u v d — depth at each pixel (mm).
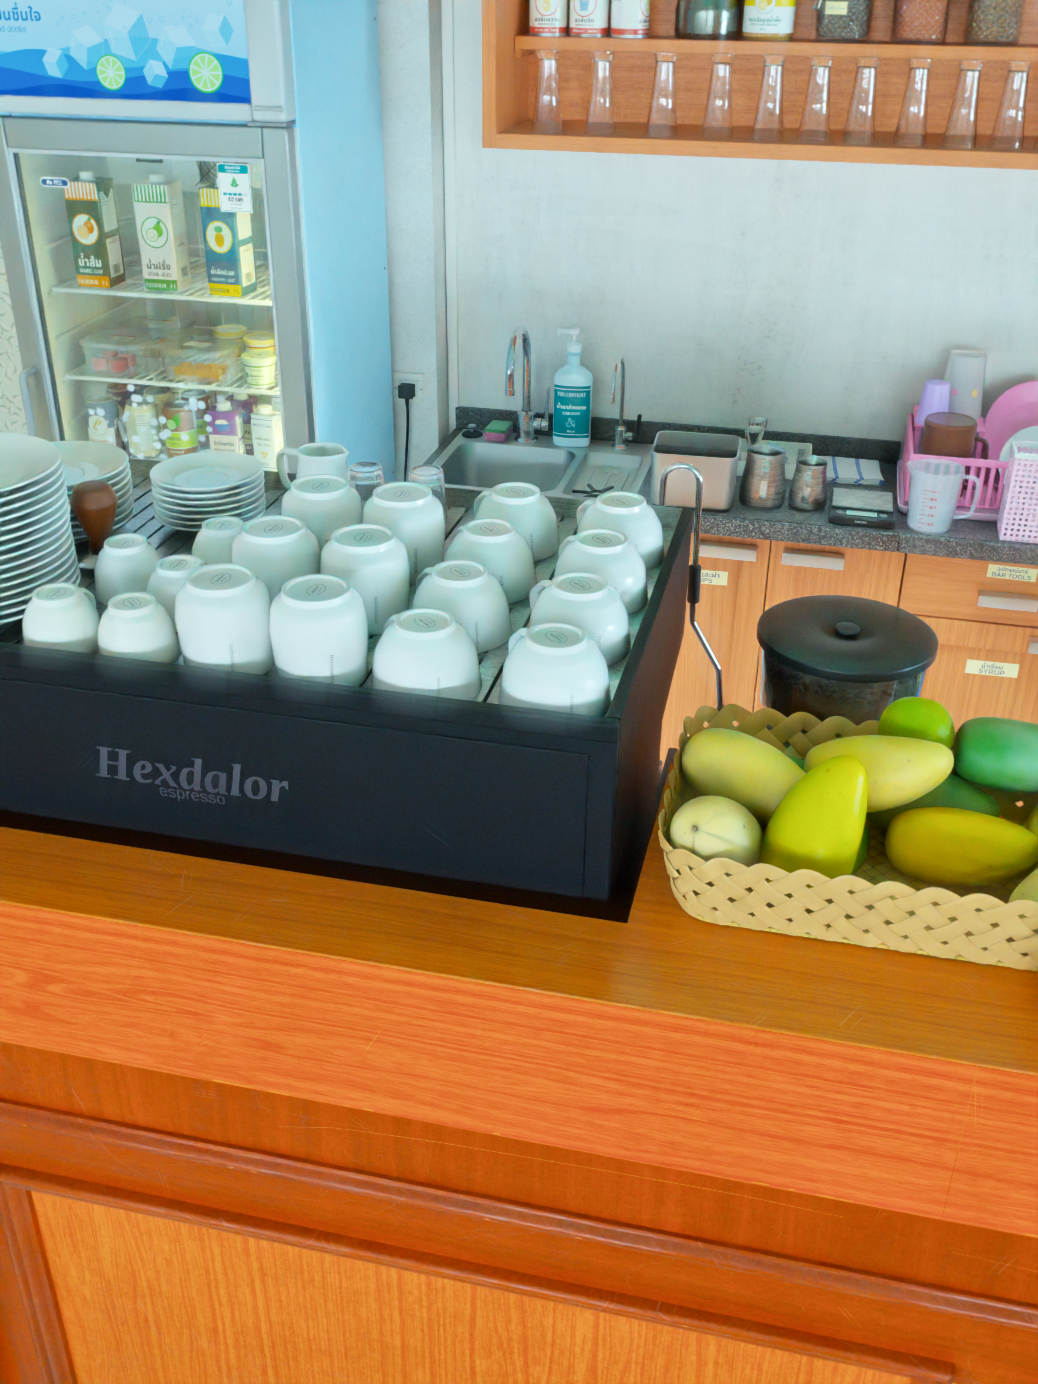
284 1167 1246
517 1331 1306
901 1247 1125
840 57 2570
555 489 2762
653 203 2796
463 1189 1217
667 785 1289
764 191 2735
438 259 2899
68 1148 1324
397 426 3070
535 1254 1237
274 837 1188
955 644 2675
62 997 1163
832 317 2821
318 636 1105
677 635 1462
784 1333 1200
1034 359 2768
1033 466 2468
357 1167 1237
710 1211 1157
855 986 1040
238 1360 1440
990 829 1104
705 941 1086
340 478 1361
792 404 2927
